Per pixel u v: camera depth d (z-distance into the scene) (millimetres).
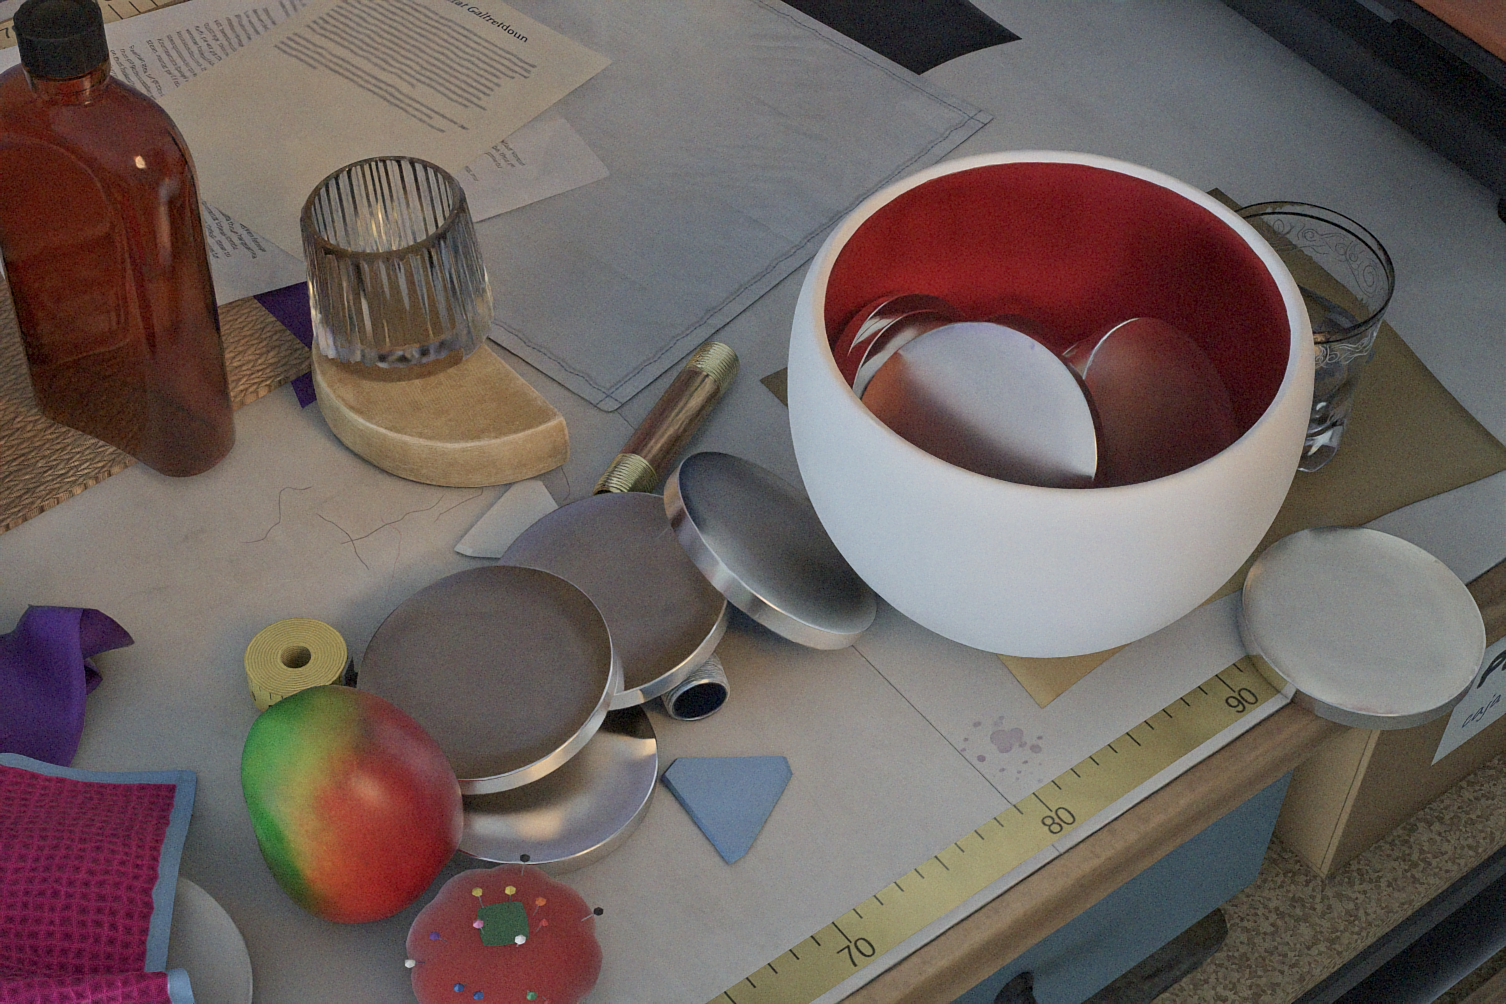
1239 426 1008
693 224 1179
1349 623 1017
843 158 1218
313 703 873
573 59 1260
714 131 1227
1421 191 1224
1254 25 1311
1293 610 1019
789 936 914
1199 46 1296
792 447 1084
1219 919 1417
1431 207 1216
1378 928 1423
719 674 967
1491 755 1498
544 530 1006
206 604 1007
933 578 913
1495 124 1198
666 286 1148
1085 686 1001
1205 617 1029
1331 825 1410
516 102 1233
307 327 1119
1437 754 1426
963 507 881
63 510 1038
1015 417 919
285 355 1100
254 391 1084
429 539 1037
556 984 862
